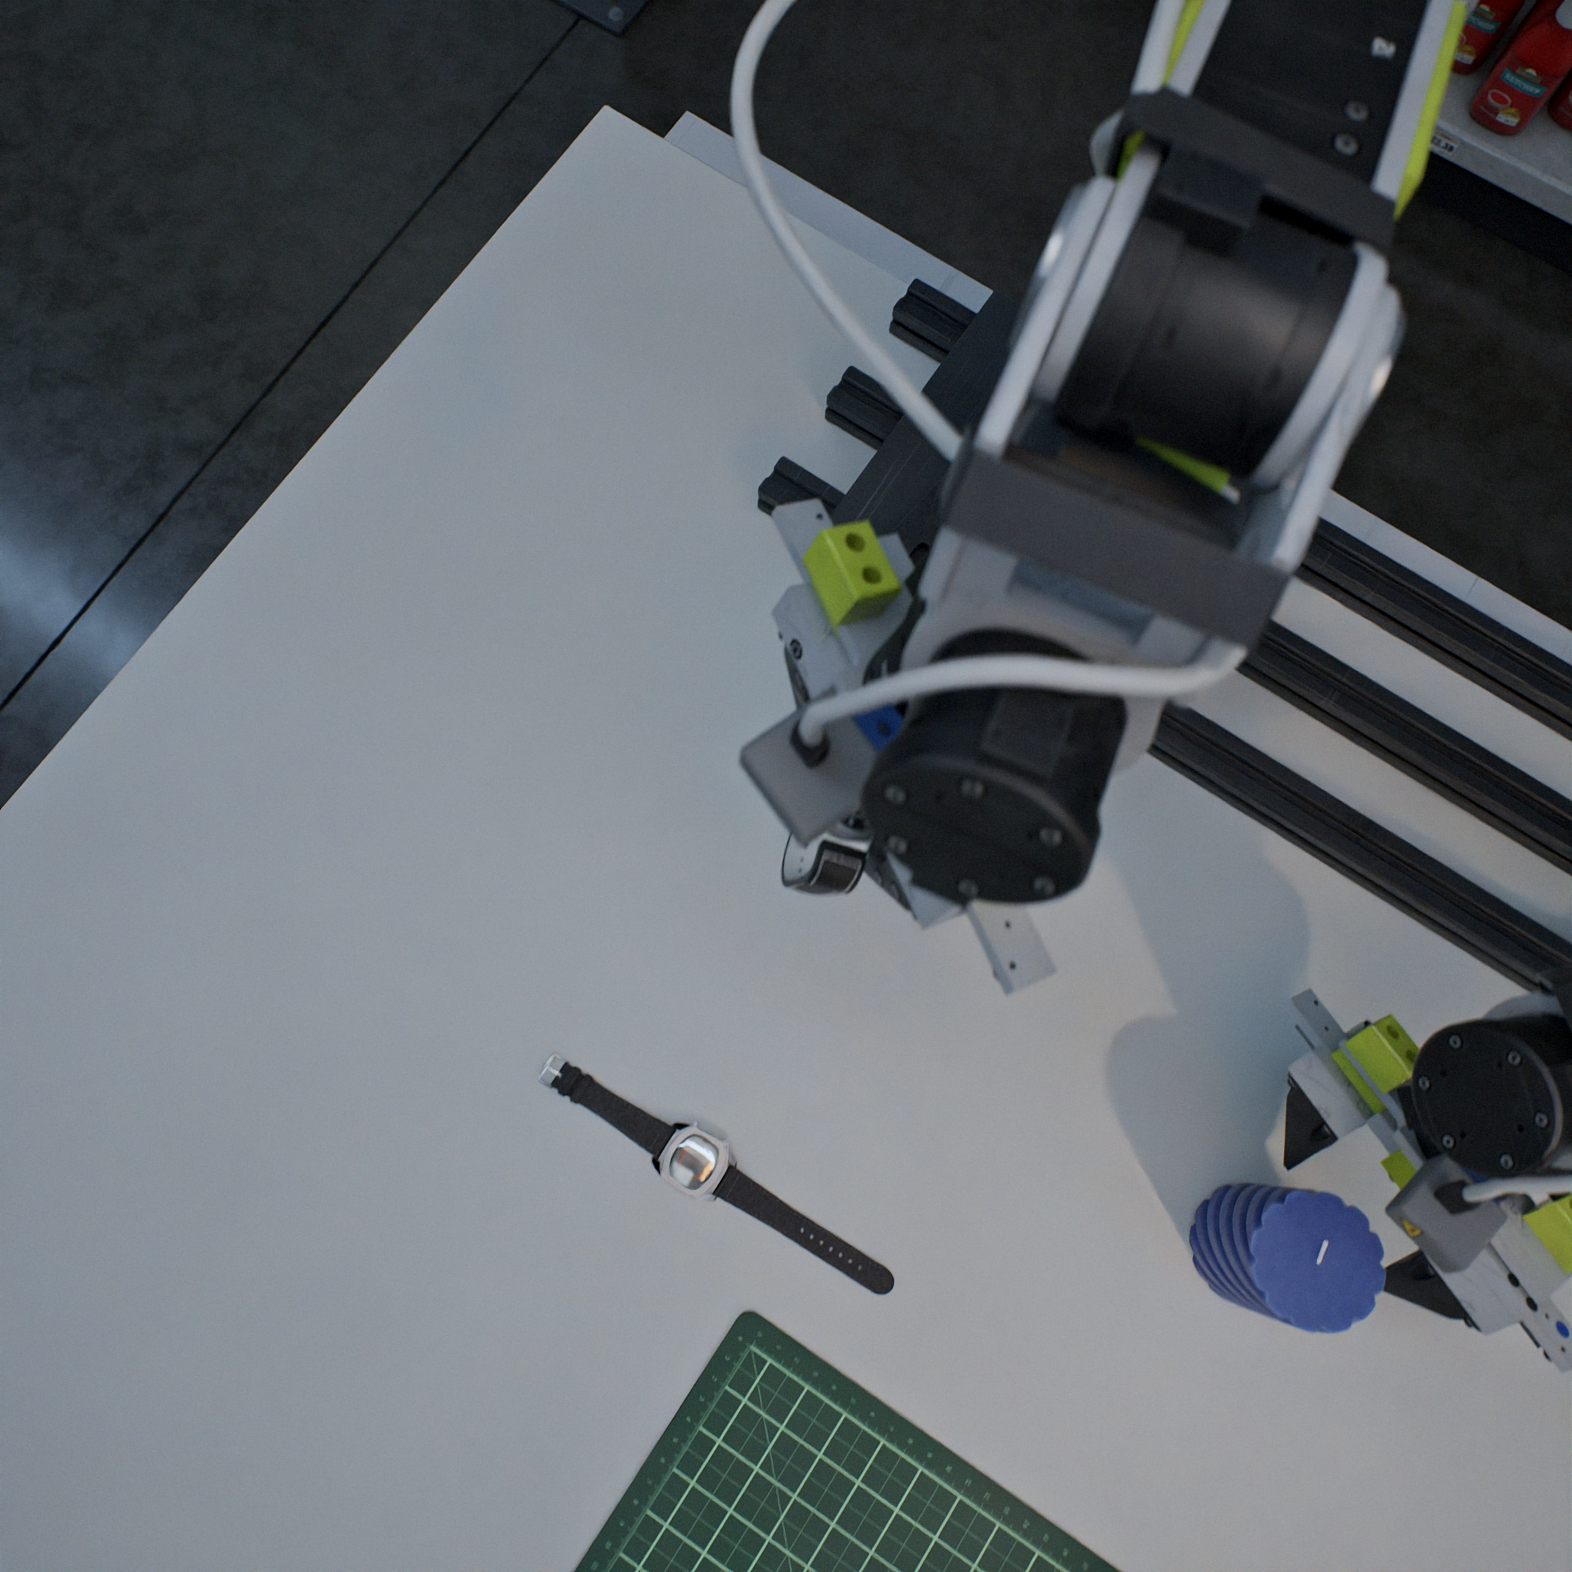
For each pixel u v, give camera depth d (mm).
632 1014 813
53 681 1622
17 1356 757
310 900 827
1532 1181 537
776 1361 763
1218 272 303
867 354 379
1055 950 829
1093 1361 770
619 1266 777
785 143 1841
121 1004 808
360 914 825
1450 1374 772
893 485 867
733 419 917
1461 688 879
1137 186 309
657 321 935
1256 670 866
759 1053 809
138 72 1845
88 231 1780
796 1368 763
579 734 857
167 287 1762
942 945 828
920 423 371
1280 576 301
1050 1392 765
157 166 1808
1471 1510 754
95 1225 776
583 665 869
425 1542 738
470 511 895
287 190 1804
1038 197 1829
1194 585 305
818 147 1841
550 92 1853
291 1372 758
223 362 1736
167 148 1816
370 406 913
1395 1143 658
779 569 890
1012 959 473
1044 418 373
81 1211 778
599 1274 775
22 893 823
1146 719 361
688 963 822
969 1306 776
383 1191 784
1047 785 326
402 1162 789
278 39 1865
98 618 1644
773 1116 800
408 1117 795
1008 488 308
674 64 1870
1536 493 1733
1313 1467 758
